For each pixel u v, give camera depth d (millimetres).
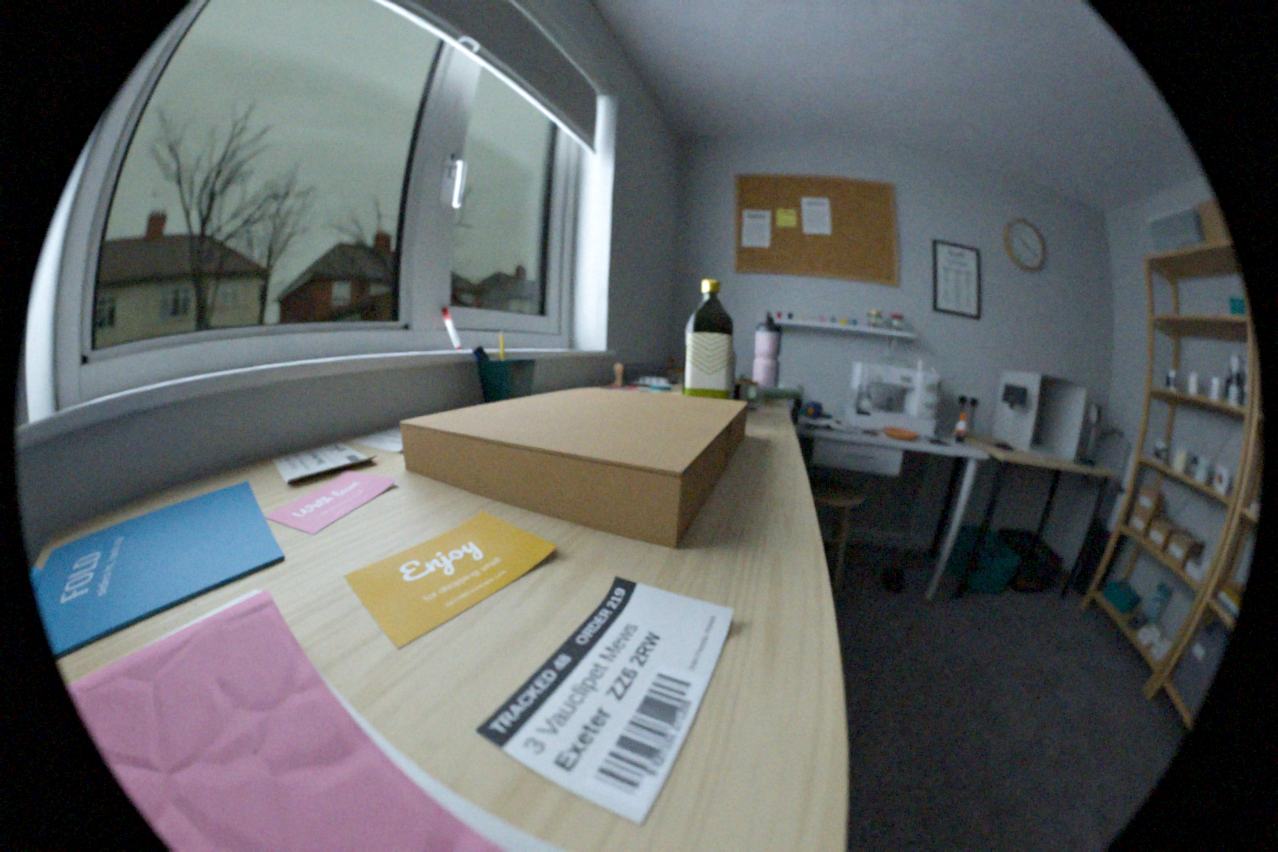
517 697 101
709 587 173
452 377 632
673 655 127
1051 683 541
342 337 514
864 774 565
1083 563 907
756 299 1769
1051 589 1017
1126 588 539
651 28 806
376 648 108
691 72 1075
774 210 1604
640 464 209
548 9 548
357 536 187
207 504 166
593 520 230
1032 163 781
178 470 189
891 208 1362
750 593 167
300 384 354
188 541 115
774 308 1745
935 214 1276
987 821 250
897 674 886
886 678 883
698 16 720
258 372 277
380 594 141
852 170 1394
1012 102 512
